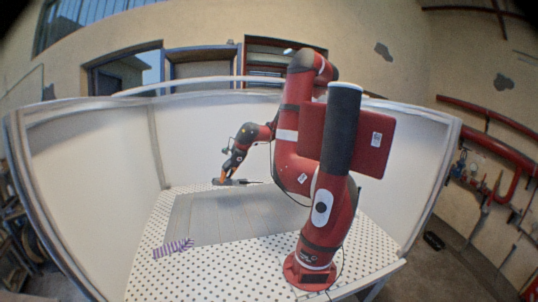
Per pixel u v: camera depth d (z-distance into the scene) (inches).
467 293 44.92
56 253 7.93
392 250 29.89
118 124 21.48
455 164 80.02
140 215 30.74
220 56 44.47
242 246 30.33
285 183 22.97
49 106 5.43
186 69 47.30
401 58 65.07
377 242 31.92
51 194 8.24
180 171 47.22
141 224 30.69
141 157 32.73
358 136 15.04
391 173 31.04
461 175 70.18
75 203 12.07
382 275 25.24
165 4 28.10
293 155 21.86
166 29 35.18
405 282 56.78
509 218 42.26
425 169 23.42
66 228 10.24
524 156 25.70
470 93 51.95
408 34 55.44
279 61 180.52
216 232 32.94
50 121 6.73
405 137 25.97
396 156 29.02
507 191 44.30
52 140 7.64
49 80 19.89
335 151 15.15
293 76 18.48
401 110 23.79
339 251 29.97
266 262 27.59
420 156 23.88
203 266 25.99
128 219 25.36
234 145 31.36
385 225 34.37
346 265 27.23
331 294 22.85
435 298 47.77
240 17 41.09
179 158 45.20
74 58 22.66
